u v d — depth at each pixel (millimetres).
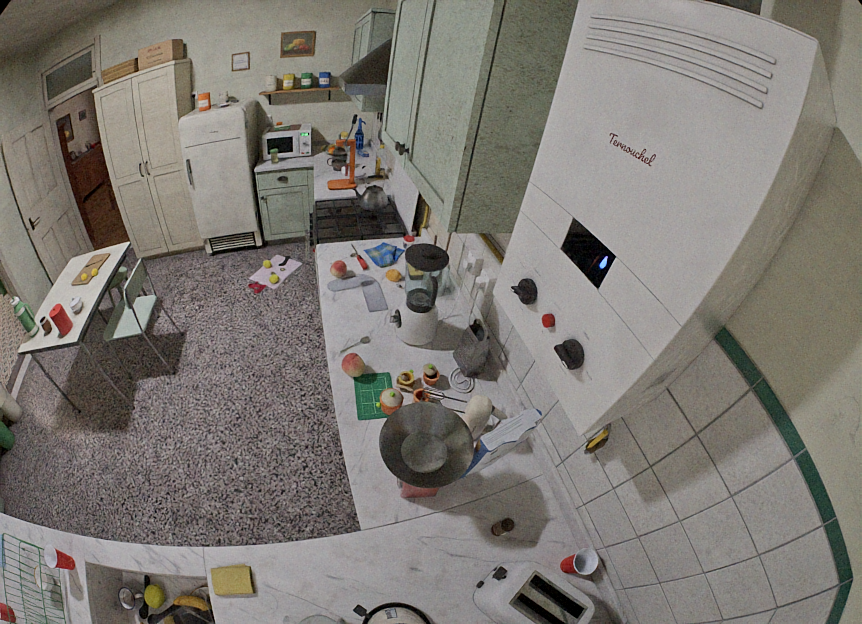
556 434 899
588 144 378
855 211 142
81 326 1074
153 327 2053
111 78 1226
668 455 522
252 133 2300
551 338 532
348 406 1022
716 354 421
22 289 1290
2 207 838
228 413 1747
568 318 486
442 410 795
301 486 1548
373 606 603
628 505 619
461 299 1402
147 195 2129
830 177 170
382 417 1012
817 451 216
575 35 324
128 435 1413
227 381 1902
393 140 1113
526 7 391
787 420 279
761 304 334
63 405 1310
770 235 235
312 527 1400
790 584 170
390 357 1193
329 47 2206
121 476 1215
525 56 471
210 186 2231
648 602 493
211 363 1968
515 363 1087
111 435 1359
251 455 1601
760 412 332
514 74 497
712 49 161
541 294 544
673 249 292
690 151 239
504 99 534
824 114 108
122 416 1481
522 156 643
